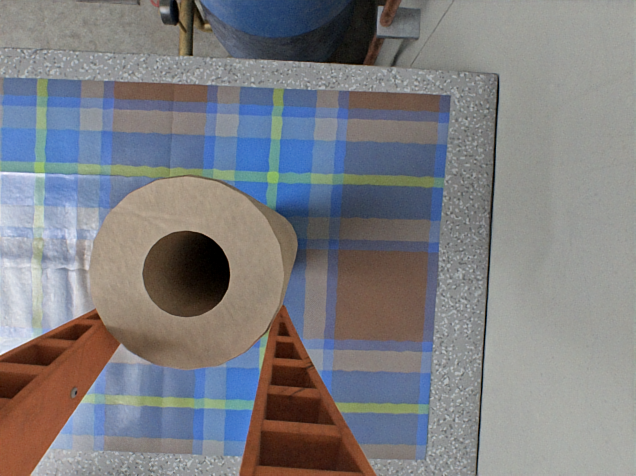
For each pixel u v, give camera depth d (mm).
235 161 373
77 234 371
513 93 357
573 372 264
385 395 385
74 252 371
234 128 372
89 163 369
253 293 127
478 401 389
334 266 378
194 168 372
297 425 92
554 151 294
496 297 374
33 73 366
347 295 380
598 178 249
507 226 359
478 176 382
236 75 372
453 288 384
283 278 127
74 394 111
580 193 265
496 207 381
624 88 230
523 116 339
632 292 219
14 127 366
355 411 384
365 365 383
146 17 1251
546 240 300
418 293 382
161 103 369
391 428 386
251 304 127
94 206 370
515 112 352
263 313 127
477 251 384
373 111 376
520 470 321
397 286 380
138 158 370
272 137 374
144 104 368
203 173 372
